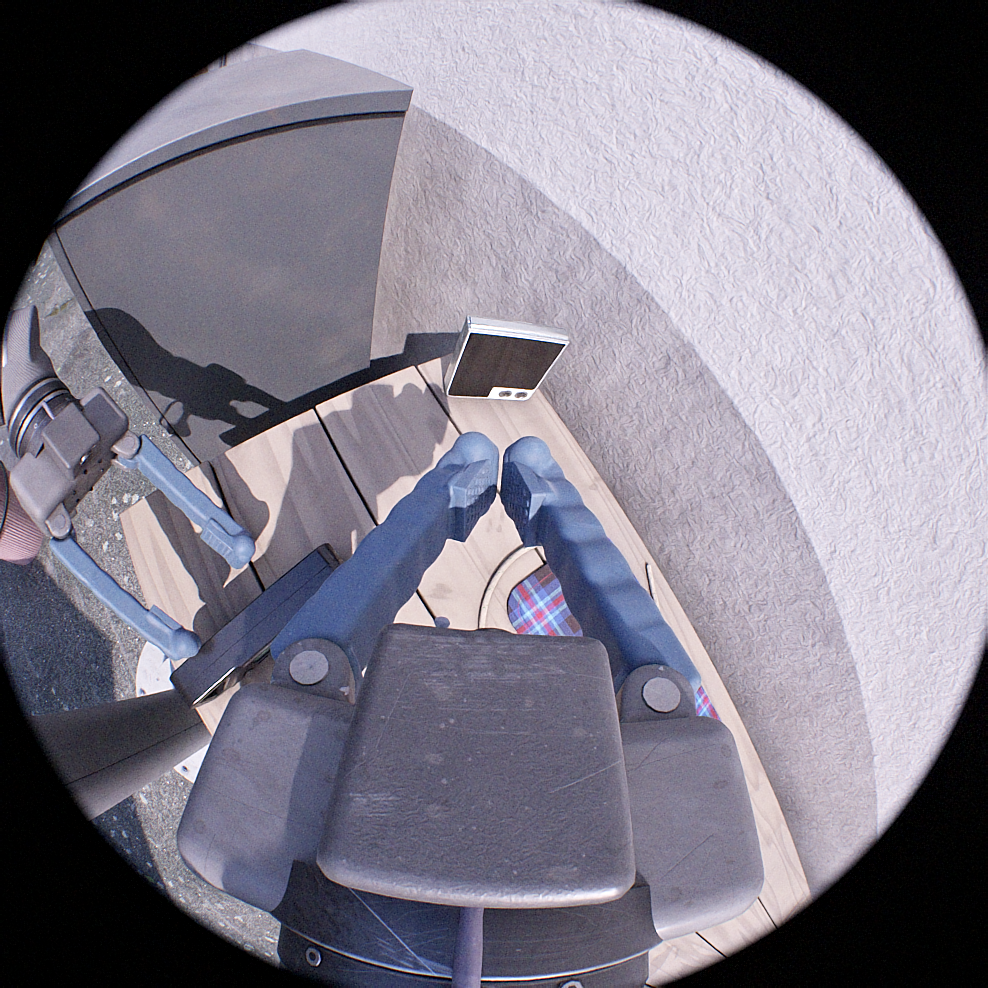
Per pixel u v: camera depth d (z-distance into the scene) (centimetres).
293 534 29.2
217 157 17.6
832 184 11.3
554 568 13.5
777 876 28.4
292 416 61.7
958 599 12.8
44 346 82.1
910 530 16.5
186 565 25.4
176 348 32.8
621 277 29.3
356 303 47.5
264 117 16.5
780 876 28.5
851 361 16.9
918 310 10.9
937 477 13.5
